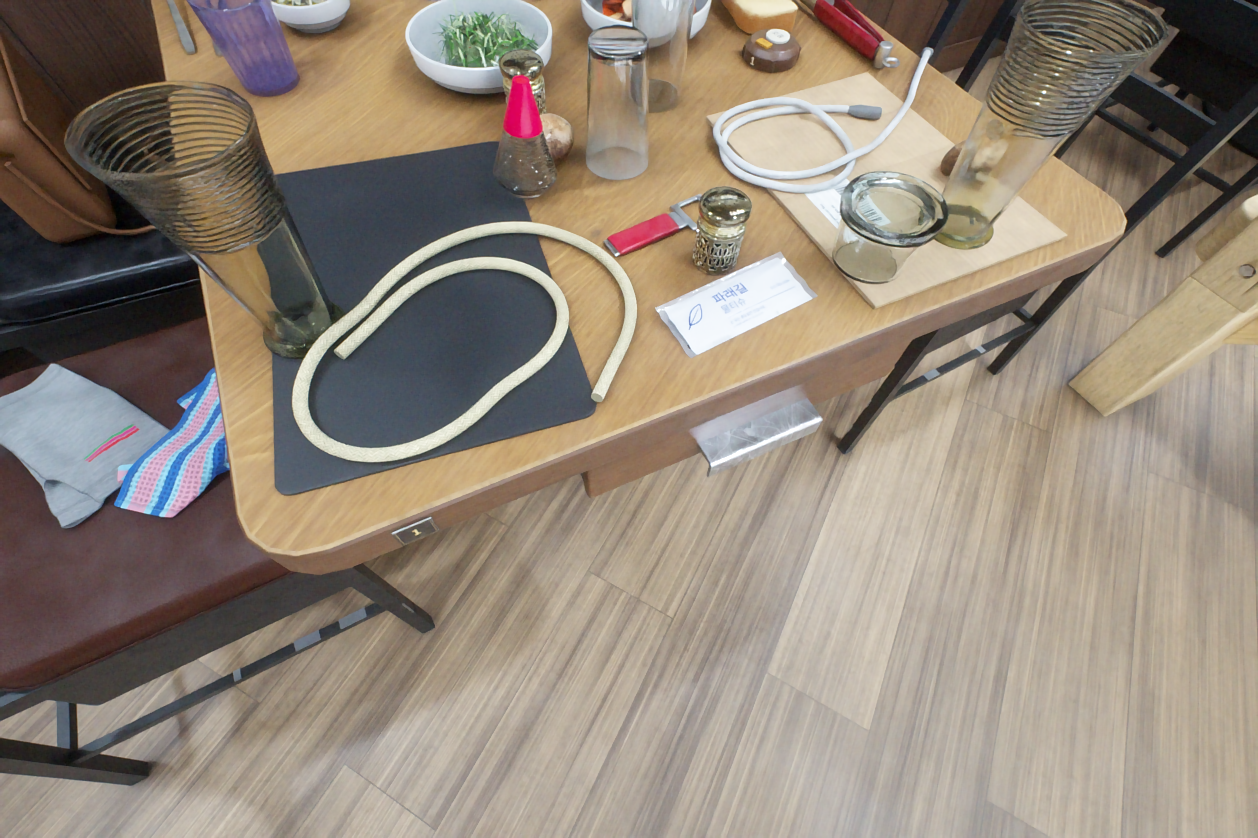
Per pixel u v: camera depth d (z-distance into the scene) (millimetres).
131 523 669
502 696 1001
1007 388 1361
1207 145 888
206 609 658
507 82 582
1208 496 1232
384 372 453
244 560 649
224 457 691
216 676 1011
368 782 936
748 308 490
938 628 1077
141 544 656
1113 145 1846
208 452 683
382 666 1022
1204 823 944
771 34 688
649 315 492
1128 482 1243
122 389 760
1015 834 925
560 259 524
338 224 537
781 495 1206
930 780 956
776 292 501
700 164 599
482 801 926
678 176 588
